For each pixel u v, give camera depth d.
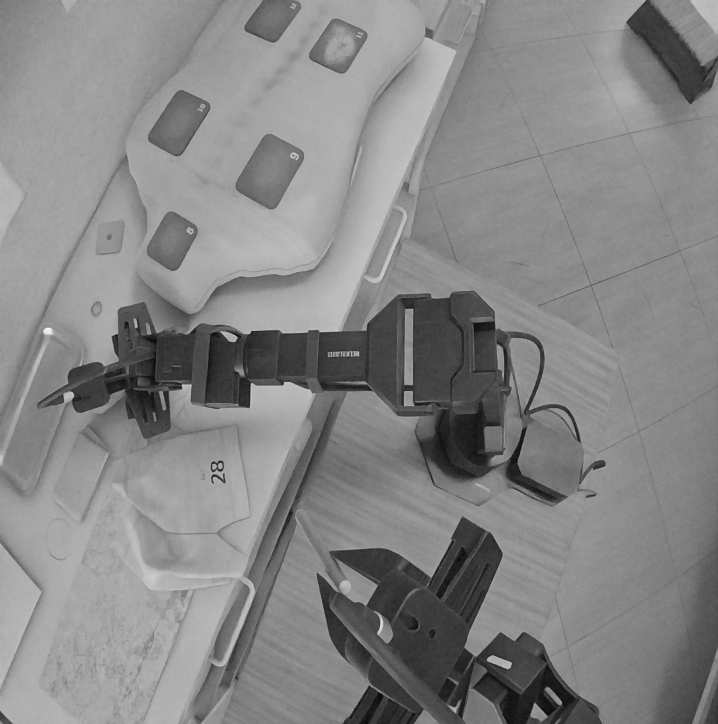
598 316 1.721
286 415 0.778
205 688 1.099
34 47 0.577
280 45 0.809
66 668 0.683
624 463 1.609
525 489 0.894
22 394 0.775
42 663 0.685
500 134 1.878
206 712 1.087
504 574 0.871
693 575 1.518
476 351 0.528
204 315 0.811
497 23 2.009
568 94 1.931
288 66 0.800
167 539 0.731
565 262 1.764
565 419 0.930
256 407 0.780
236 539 0.737
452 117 1.892
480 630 0.850
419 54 0.926
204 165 0.741
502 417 0.740
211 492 0.744
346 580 0.375
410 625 0.236
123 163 0.875
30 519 0.737
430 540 0.885
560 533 0.885
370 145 0.878
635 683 1.444
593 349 0.960
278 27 0.814
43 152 0.681
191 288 0.728
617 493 1.588
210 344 0.577
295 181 0.726
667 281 1.754
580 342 0.963
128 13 0.729
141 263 0.721
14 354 0.771
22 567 0.719
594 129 1.895
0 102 0.560
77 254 0.837
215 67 0.785
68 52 0.644
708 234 1.802
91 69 0.707
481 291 0.984
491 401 0.623
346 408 0.936
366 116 0.828
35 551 0.726
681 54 1.850
